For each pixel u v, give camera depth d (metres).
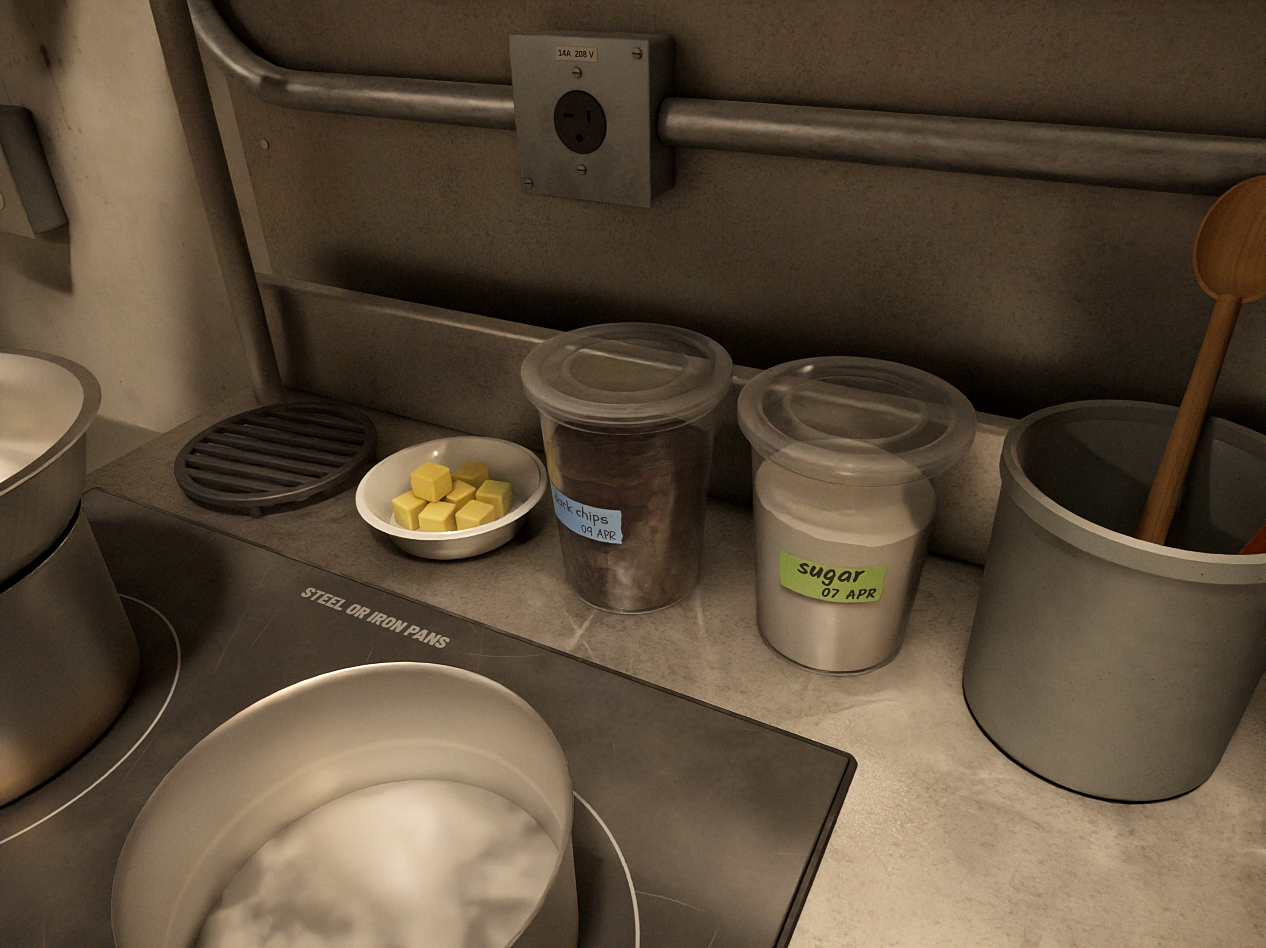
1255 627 0.380
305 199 0.801
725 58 0.577
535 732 0.388
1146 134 0.475
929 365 0.612
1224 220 0.457
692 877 0.409
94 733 0.477
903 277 0.592
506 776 0.429
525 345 0.686
